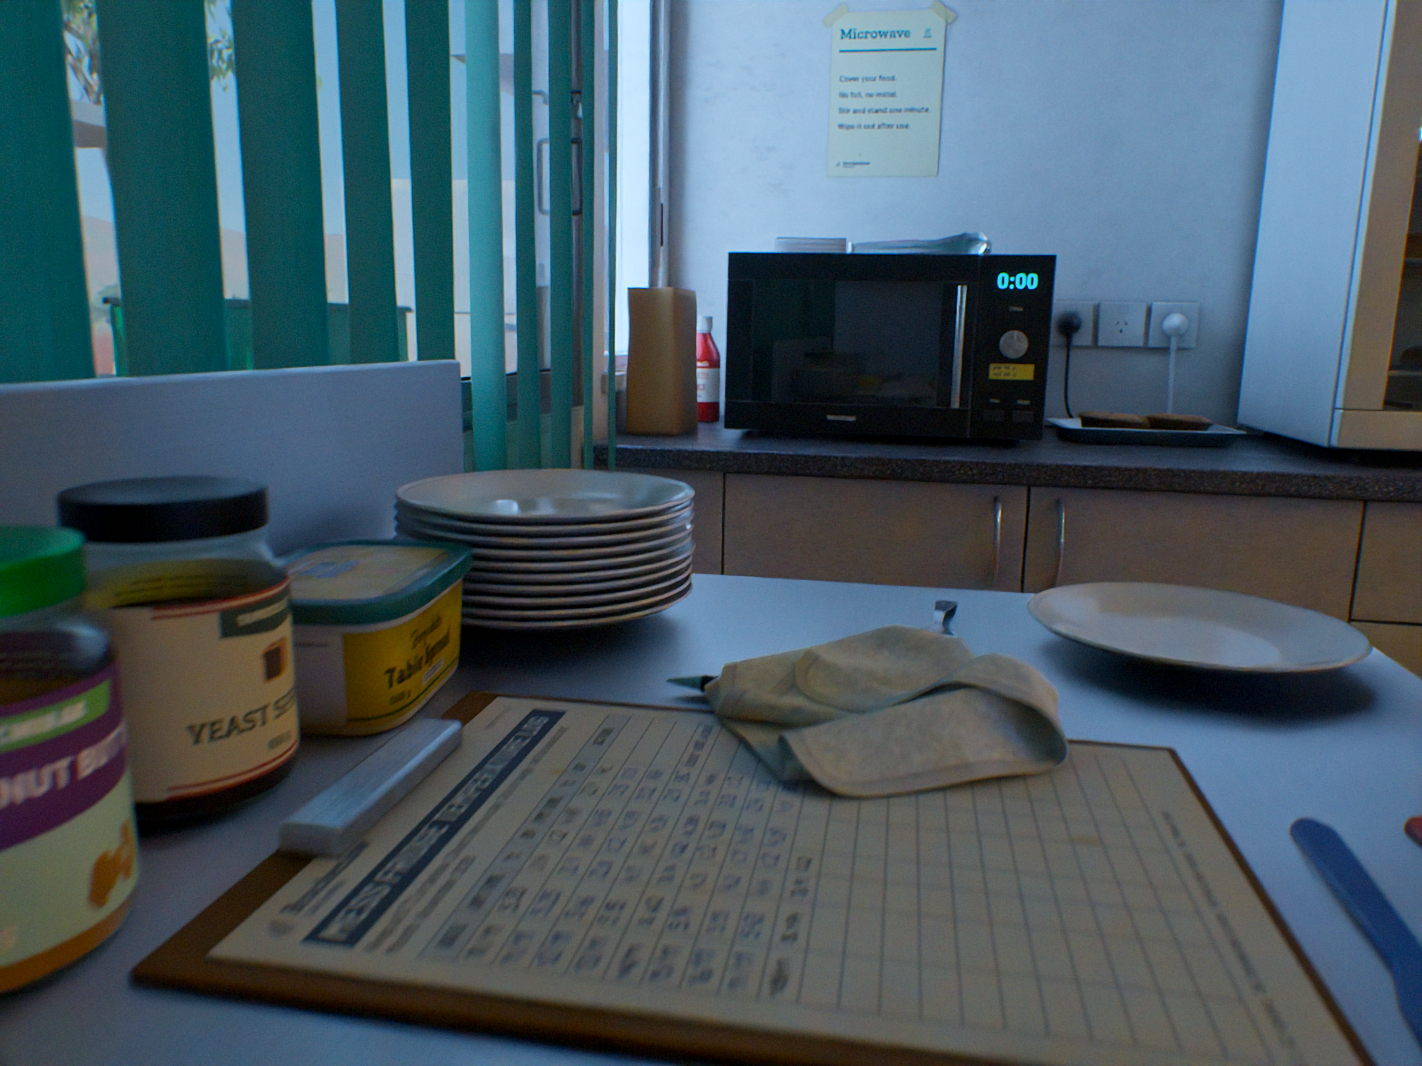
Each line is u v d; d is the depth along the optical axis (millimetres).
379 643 444
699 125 2062
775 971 284
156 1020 267
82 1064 251
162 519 352
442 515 570
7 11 480
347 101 743
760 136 2047
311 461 581
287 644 396
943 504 1547
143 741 358
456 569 507
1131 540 1510
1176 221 1948
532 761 418
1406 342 1861
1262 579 1490
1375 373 1479
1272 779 427
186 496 364
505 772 407
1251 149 1905
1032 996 276
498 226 960
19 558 266
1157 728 481
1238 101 1894
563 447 1299
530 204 1154
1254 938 305
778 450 1565
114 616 349
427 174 892
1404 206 1434
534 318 1183
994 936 303
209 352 636
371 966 283
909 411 1671
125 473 443
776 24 2003
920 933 304
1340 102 1551
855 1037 258
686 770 413
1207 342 1978
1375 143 1429
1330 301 1549
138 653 352
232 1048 257
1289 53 1778
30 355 500
